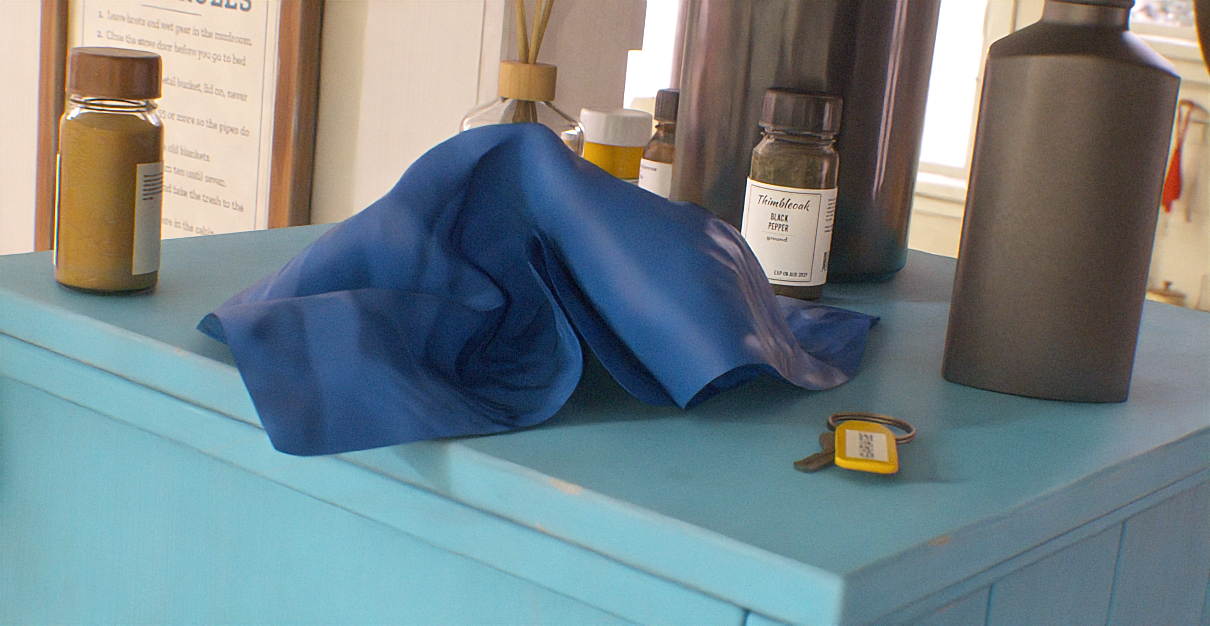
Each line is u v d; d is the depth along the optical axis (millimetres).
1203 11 1839
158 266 795
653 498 585
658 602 575
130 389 732
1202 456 742
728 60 943
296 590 695
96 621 778
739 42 937
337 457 663
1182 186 5343
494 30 1111
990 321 760
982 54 5814
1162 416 752
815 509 590
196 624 735
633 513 575
